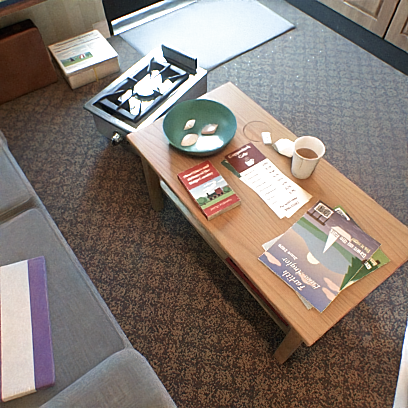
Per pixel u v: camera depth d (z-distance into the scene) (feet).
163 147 4.054
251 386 4.064
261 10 7.944
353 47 7.263
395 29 6.491
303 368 4.156
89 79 6.676
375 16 6.674
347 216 3.543
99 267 4.833
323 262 3.274
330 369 4.148
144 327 4.416
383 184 5.497
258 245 3.406
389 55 6.860
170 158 3.970
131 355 2.413
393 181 5.524
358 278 3.209
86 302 3.139
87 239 5.055
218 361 4.204
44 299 3.099
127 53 7.233
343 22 7.275
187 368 4.168
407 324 4.381
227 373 4.136
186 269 4.806
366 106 6.380
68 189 5.505
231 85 4.585
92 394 2.257
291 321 3.034
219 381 4.094
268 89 6.636
